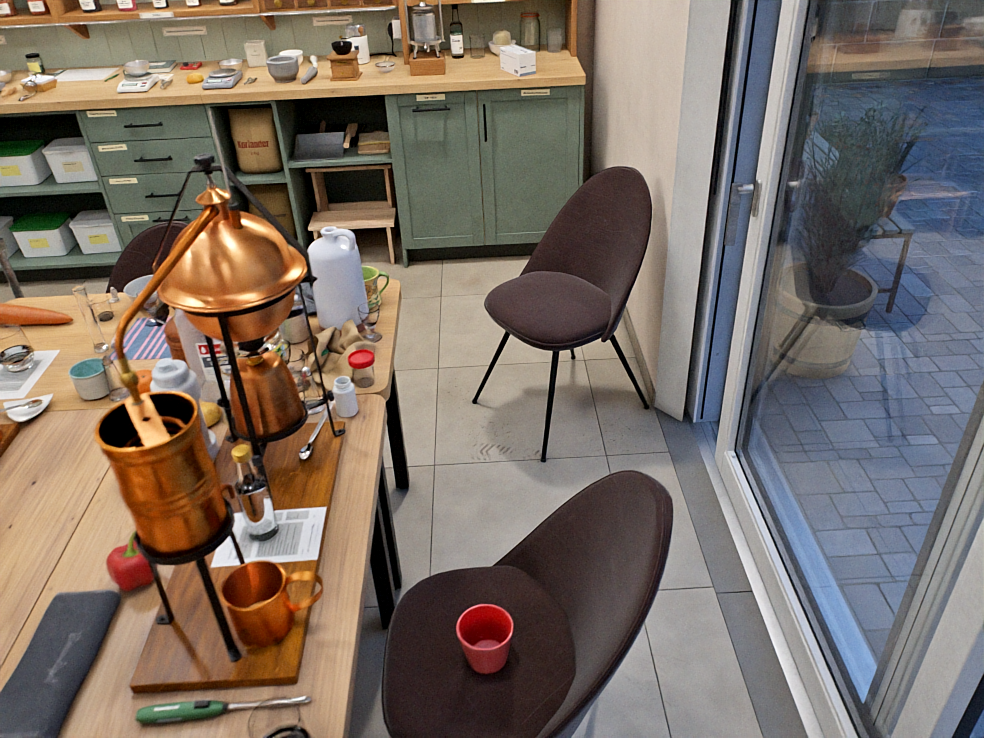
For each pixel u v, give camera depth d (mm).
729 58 2223
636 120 3065
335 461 1654
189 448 1101
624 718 1993
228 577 1283
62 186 3789
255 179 3771
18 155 3718
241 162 3794
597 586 1570
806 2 1847
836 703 1864
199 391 1610
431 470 2779
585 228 2856
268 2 3621
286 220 3971
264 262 1357
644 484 1460
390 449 2599
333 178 4362
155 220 3797
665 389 2945
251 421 1473
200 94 3504
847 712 1840
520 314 2693
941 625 1386
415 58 3583
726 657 2125
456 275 3956
